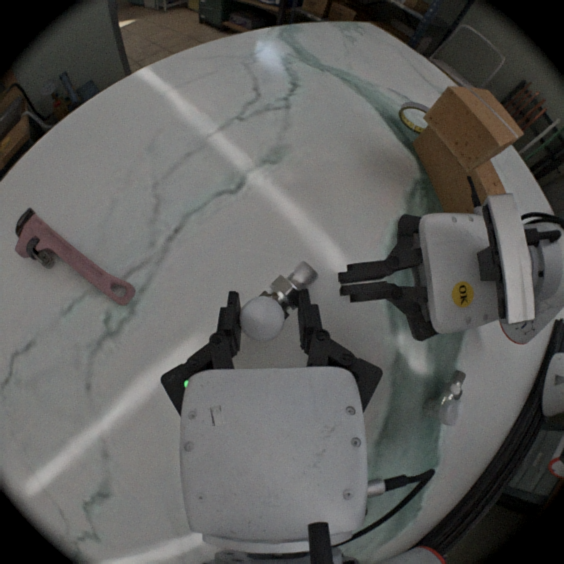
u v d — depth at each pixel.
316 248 0.319
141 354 0.263
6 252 0.245
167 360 0.266
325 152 0.355
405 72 0.470
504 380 0.328
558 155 0.788
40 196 0.274
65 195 0.282
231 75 0.371
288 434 0.112
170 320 0.276
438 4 0.488
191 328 0.278
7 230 0.251
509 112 0.889
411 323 0.196
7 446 0.171
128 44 1.497
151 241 0.291
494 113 0.223
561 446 0.161
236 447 0.106
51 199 0.277
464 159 0.261
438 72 0.522
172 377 0.153
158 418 0.250
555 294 0.151
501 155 0.470
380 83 0.430
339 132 0.369
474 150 0.238
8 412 0.193
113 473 0.219
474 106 0.211
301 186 0.335
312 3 0.981
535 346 0.359
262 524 0.076
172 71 0.359
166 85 0.348
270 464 0.099
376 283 0.197
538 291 0.153
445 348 0.320
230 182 0.321
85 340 0.253
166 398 0.257
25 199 0.267
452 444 0.291
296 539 0.071
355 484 0.092
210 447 0.106
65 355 0.242
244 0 1.152
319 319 0.188
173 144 0.323
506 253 0.128
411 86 0.453
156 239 0.292
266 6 1.130
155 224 0.296
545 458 0.578
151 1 1.588
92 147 0.304
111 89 0.334
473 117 0.209
